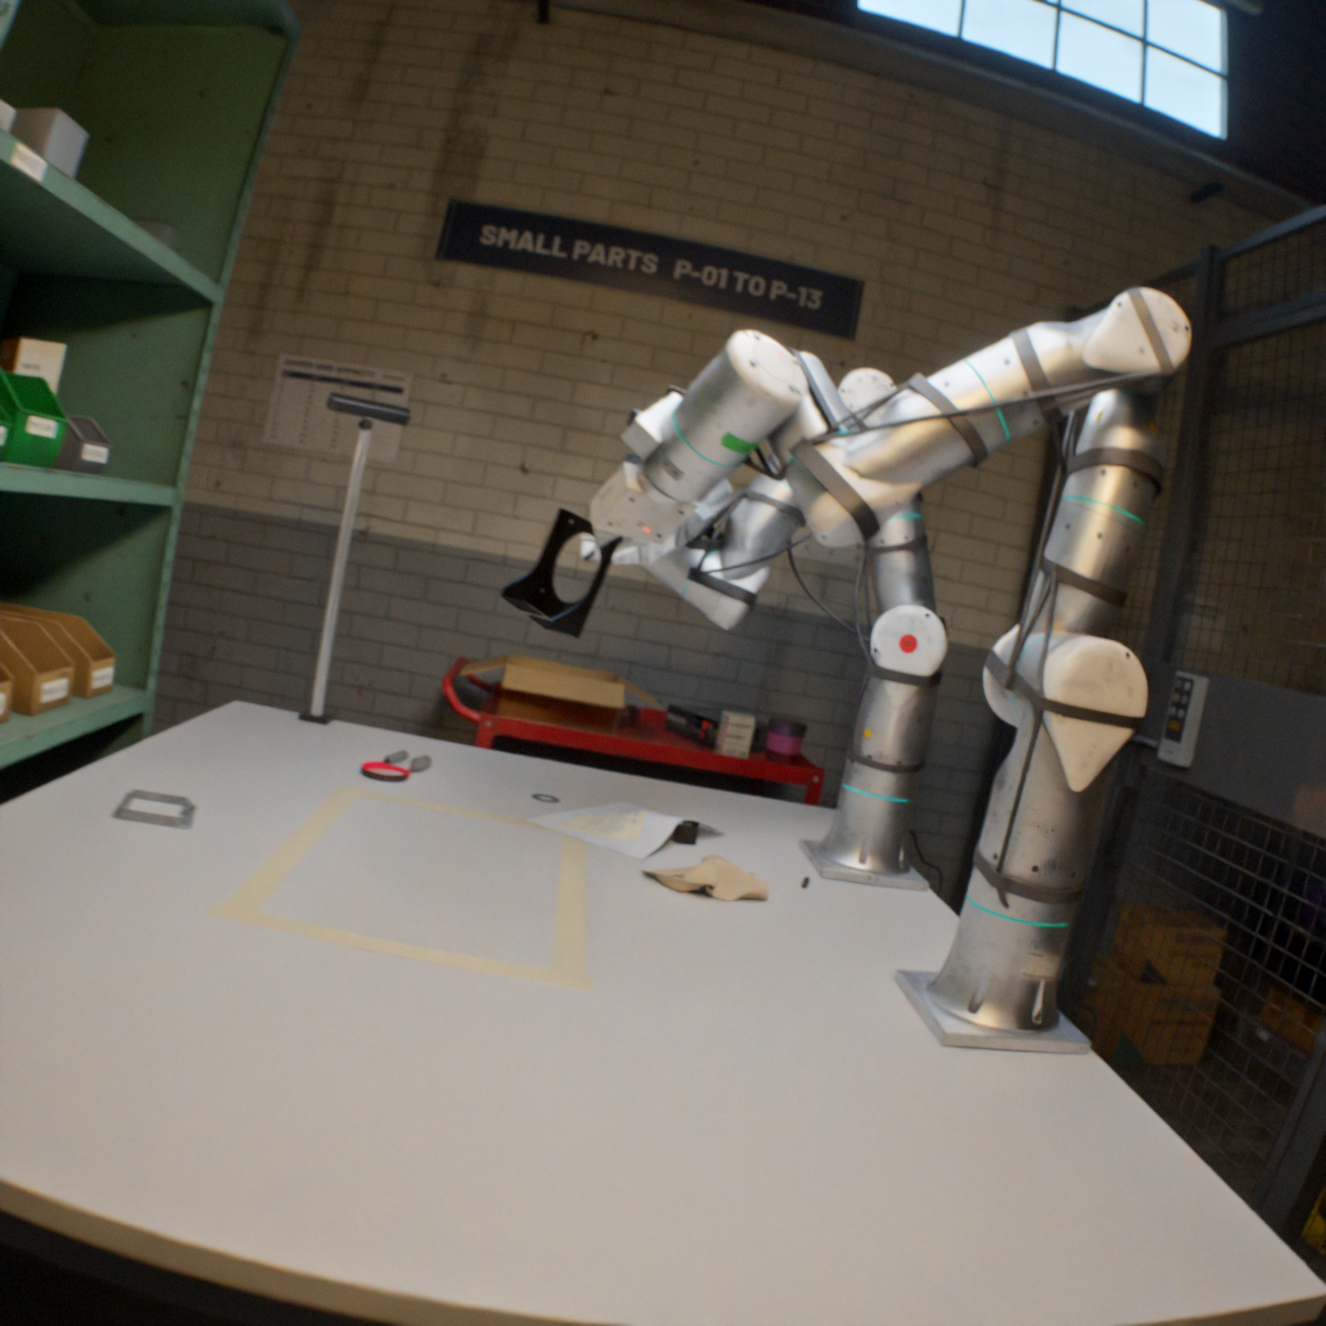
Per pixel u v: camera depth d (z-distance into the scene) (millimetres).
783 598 3157
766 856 1676
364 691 3086
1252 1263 619
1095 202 3096
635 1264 582
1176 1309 564
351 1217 567
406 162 2916
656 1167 705
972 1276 607
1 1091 571
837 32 2818
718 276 3031
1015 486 3178
